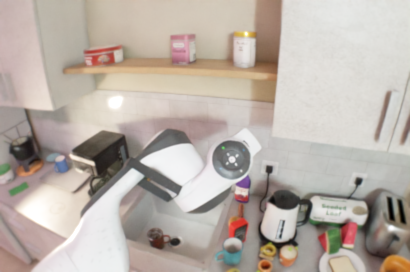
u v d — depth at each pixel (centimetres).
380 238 81.2
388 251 80.7
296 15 55.8
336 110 64.3
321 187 113.9
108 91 123.6
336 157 104.2
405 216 80.8
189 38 84.5
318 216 101.4
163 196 47.0
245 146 41.8
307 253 92.2
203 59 99.6
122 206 118.9
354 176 105.7
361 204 99.3
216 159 39.9
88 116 136.8
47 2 81.3
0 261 161.6
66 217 108.8
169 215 136.4
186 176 42.8
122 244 33.4
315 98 64.6
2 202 113.9
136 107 123.2
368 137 64.6
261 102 103.0
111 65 95.9
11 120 142.2
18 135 149.9
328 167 107.8
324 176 110.6
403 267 69.3
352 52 55.6
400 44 49.9
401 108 57.4
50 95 95.6
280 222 91.1
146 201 128.9
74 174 141.8
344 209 98.6
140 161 41.3
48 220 105.4
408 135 56.9
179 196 43.3
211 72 81.3
